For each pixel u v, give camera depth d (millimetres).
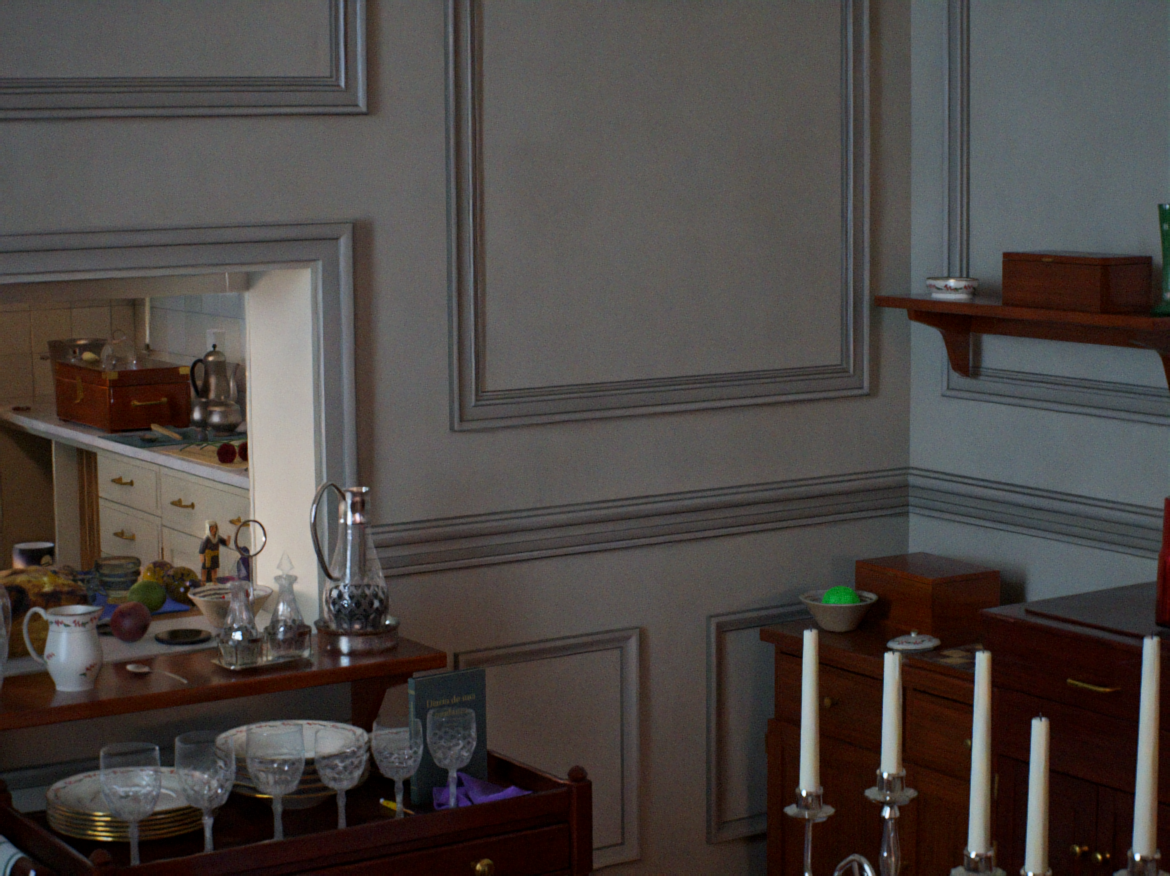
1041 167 4415
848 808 4332
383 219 4070
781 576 4649
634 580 4450
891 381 4757
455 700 3527
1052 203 4399
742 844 4667
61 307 8053
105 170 3773
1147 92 4170
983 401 4586
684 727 4554
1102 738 3453
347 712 4132
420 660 3900
